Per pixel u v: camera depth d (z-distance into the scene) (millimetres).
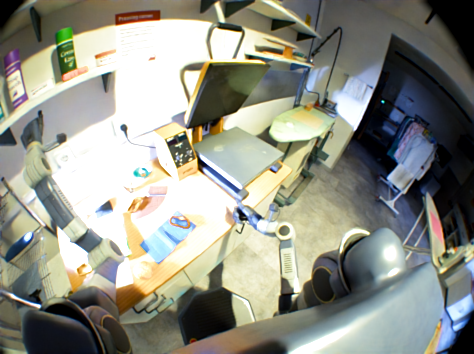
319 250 1457
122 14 321
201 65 777
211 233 670
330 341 62
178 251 604
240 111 1297
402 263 113
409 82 1958
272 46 1014
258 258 1390
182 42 605
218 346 85
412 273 89
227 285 1215
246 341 81
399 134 2060
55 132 430
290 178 1745
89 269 485
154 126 805
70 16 170
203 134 1162
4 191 277
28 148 210
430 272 75
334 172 2331
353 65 1245
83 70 286
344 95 1566
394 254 120
